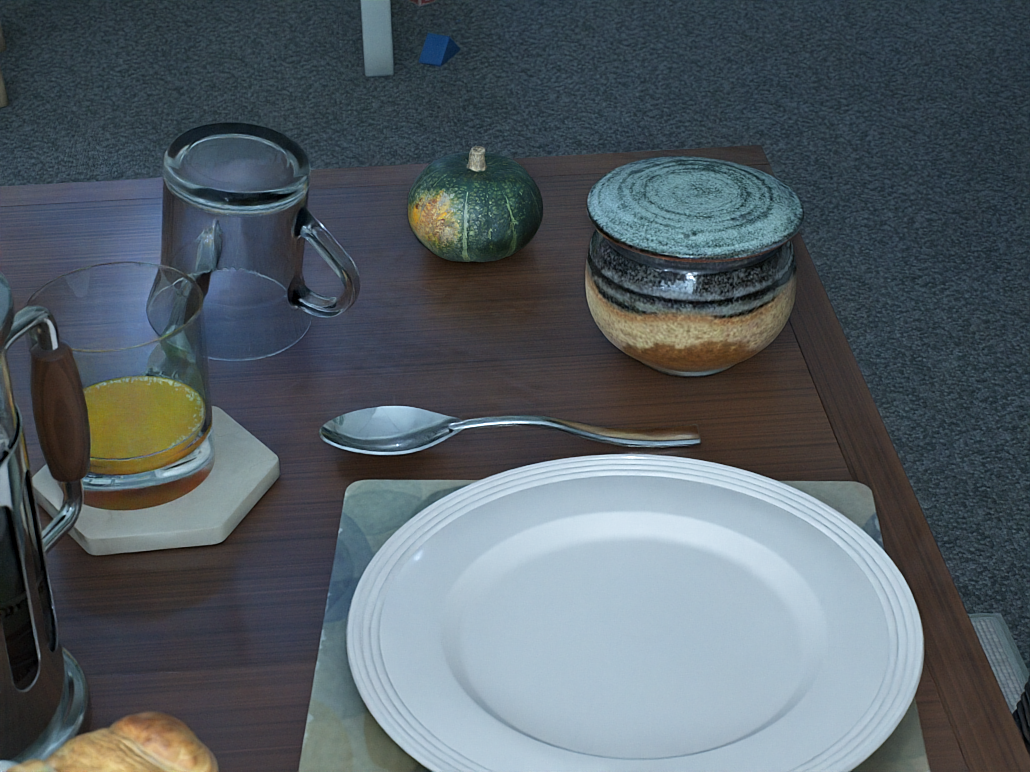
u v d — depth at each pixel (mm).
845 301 2565
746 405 990
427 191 1093
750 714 786
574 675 807
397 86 3136
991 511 2186
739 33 3290
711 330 968
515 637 827
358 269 1109
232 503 910
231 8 3412
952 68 3161
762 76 3147
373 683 787
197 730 800
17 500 724
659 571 862
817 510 877
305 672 828
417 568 850
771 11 3365
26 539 735
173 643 845
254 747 791
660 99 3081
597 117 3031
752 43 3255
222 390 1008
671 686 800
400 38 3294
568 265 1109
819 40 3261
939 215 2755
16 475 721
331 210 1168
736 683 801
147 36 3316
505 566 864
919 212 2763
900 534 901
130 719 595
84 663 835
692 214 967
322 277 1102
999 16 3333
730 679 803
